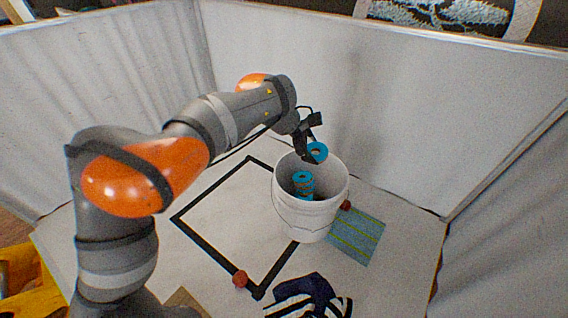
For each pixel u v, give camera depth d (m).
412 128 0.993
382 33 0.857
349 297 0.903
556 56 0.615
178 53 1.394
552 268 0.455
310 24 1.002
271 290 0.923
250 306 0.883
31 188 1.096
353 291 0.918
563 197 0.521
